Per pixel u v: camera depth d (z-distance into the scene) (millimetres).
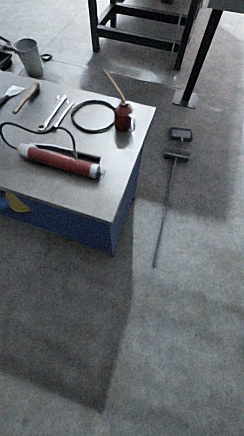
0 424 1030
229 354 1191
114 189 693
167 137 1979
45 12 3118
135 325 1246
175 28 2997
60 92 922
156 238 1505
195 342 1214
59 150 755
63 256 1426
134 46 2735
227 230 1550
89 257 1428
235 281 1380
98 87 2308
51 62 2509
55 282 1346
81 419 1047
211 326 1254
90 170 665
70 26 2938
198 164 1836
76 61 2534
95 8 2233
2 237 1476
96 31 2410
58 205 662
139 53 2658
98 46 2584
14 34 2793
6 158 741
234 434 1037
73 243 1470
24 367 1138
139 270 1396
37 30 2860
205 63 2593
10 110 858
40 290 1321
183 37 2189
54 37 2785
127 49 2695
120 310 1281
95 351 1180
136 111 877
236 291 1351
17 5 3201
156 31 2940
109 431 1030
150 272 1392
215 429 1044
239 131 2045
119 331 1229
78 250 1448
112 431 1030
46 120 822
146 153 1879
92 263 1409
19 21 2965
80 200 670
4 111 855
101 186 697
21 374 1123
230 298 1331
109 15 2620
